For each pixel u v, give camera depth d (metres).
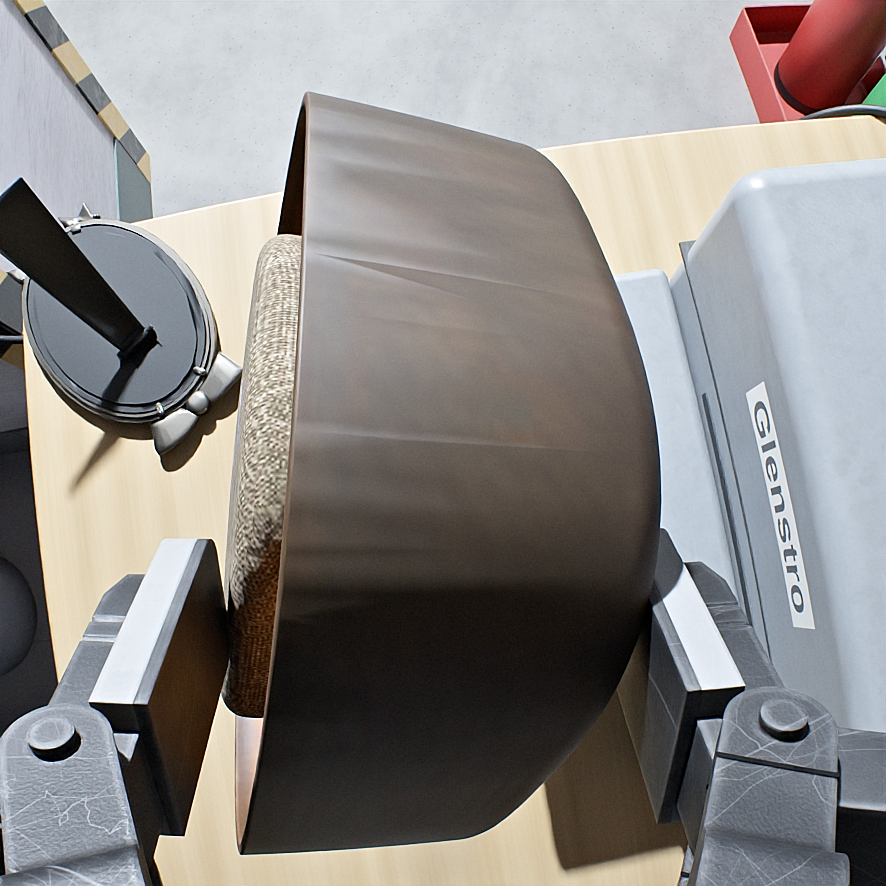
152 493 0.436
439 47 1.342
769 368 0.284
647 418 0.102
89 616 0.425
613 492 0.096
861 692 0.250
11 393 0.964
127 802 0.070
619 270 0.450
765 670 0.093
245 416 0.116
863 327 0.267
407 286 0.099
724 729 0.078
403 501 0.088
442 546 0.089
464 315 0.100
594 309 0.108
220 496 0.434
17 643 1.130
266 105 1.331
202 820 0.405
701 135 0.464
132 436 0.441
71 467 0.439
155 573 0.106
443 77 1.331
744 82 1.320
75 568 0.430
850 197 0.276
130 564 0.429
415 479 0.089
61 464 0.440
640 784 0.404
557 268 0.112
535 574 0.093
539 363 0.099
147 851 0.083
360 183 0.112
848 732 0.082
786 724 0.076
